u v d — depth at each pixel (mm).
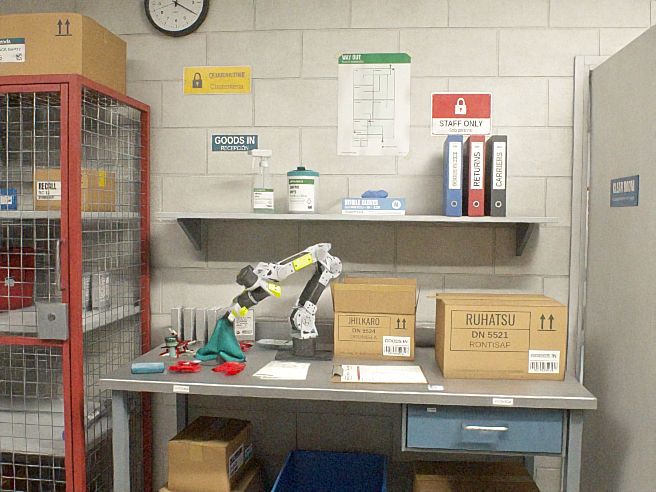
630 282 2001
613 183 2168
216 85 2603
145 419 2656
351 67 2542
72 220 2028
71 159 2018
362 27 2532
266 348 2456
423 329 2525
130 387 1950
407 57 2518
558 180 2481
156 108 2637
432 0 2498
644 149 1899
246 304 2187
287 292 2616
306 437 2638
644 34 1898
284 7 2560
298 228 2601
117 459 1999
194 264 2652
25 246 2729
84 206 2105
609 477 2140
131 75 2641
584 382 2464
